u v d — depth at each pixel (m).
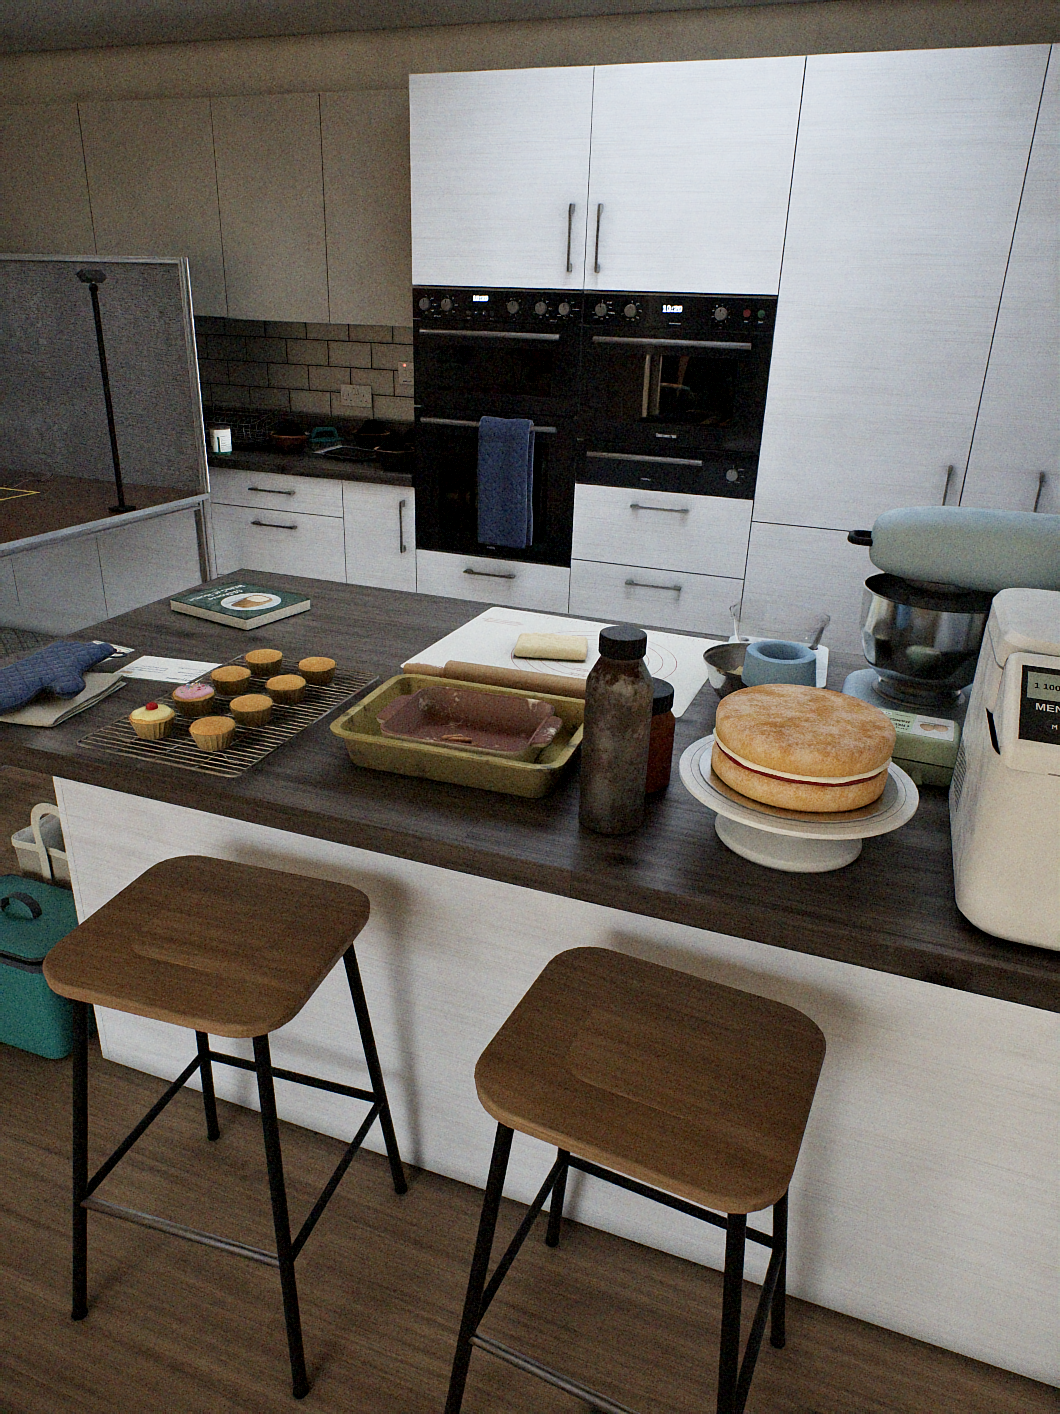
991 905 0.967
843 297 2.777
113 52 3.919
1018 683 0.942
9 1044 2.054
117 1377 1.439
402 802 1.225
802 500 3.013
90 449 3.569
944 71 2.513
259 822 1.233
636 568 3.280
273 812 1.218
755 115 2.695
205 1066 1.742
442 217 3.095
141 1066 1.994
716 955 1.407
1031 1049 1.286
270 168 3.457
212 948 1.344
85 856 1.823
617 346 3.044
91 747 1.309
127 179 3.668
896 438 2.858
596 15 3.263
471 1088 1.680
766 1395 1.443
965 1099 1.347
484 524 3.332
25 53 4.056
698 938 1.408
